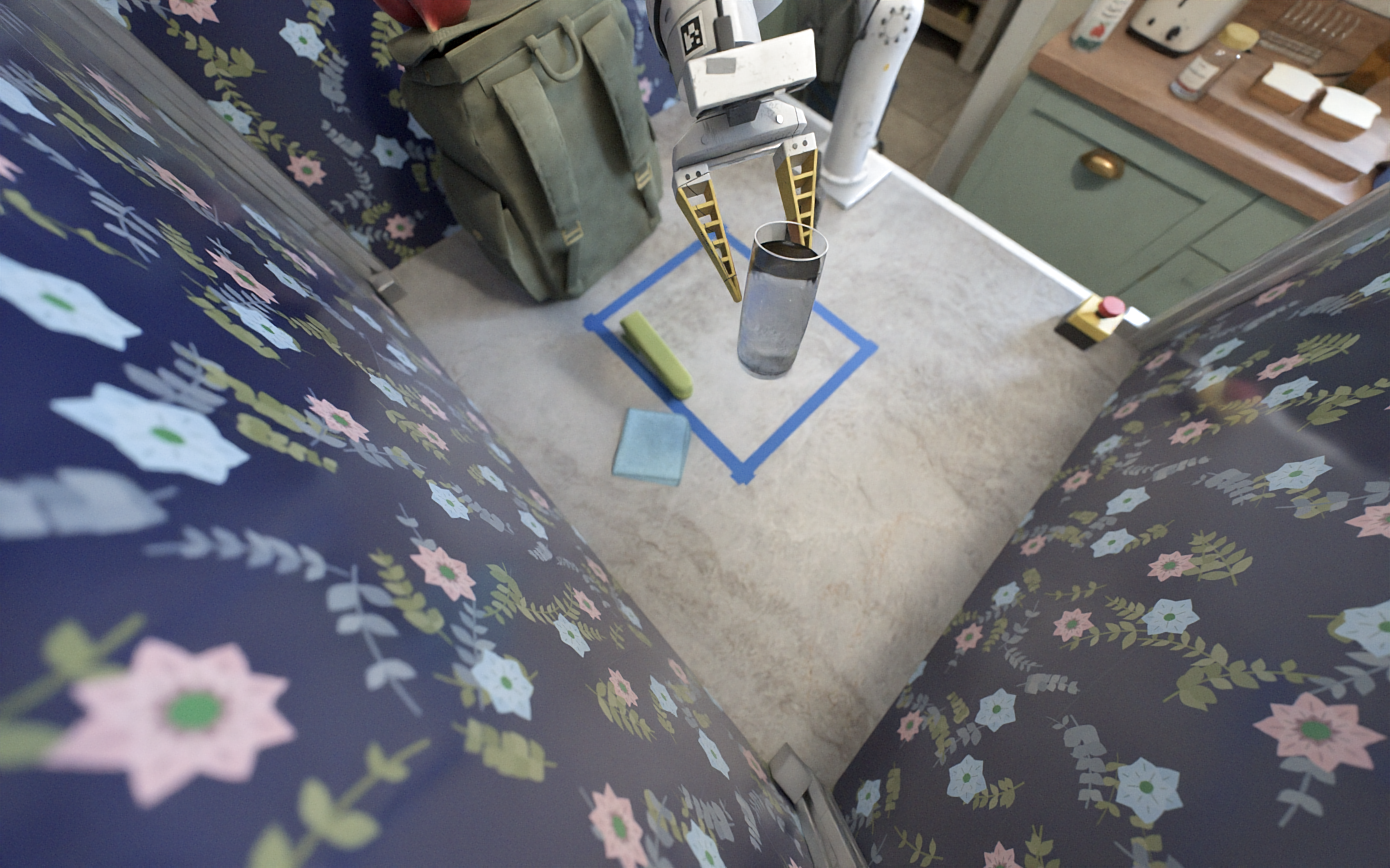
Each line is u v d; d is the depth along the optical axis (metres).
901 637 0.563
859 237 0.829
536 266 0.661
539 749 0.187
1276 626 0.264
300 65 0.525
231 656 0.113
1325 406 0.358
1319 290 0.483
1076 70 0.905
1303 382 0.398
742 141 0.306
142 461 0.134
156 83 0.444
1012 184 1.157
